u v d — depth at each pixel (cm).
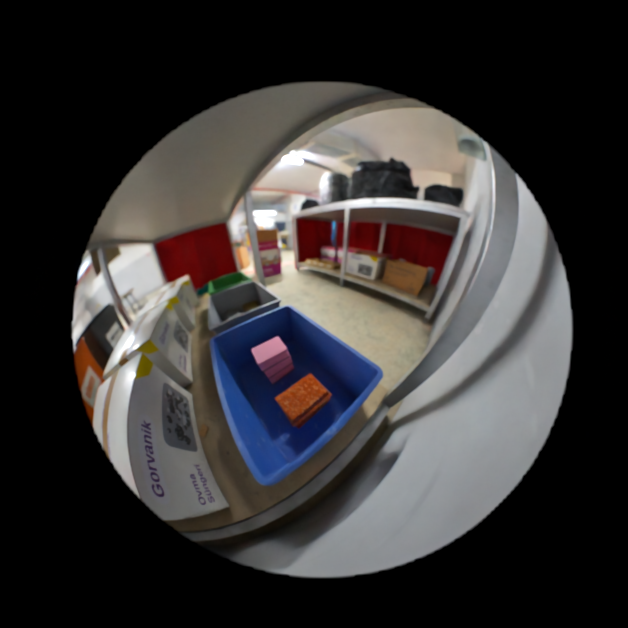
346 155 112.9
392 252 166.3
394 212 95.0
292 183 288.9
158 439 8.8
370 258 120.2
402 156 99.9
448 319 17.0
